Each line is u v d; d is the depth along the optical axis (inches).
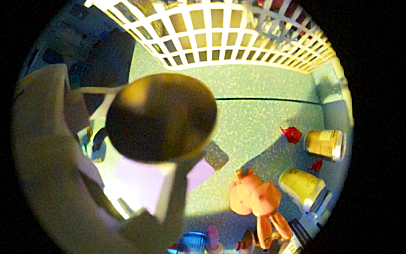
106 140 10.55
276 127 6.30
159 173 8.30
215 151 7.62
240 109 7.16
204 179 7.39
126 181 9.29
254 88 6.81
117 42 60.19
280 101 6.18
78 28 33.59
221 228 7.11
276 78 6.13
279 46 4.63
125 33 58.64
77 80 61.04
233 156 7.26
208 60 6.78
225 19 2.70
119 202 10.08
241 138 7.13
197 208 7.84
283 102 6.04
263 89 6.59
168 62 8.49
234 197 5.40
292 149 5.72
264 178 6.45
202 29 3.62
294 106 5.65
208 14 2.55
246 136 7.03
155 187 8.41
